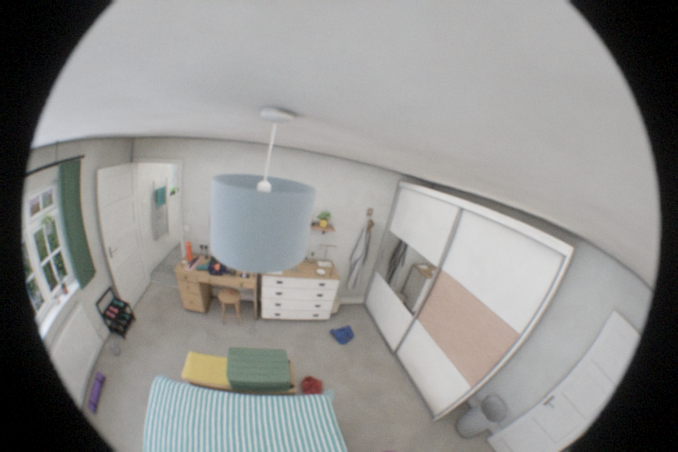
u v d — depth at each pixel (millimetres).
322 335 2557
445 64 119
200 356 1252
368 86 223
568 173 171
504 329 1090
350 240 2968
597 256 610
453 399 1268
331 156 2468
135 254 1820
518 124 155
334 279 2532
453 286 1752
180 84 215
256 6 72
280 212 422
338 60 165
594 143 63
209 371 1155
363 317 3112
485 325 1283
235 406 879
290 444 714
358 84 223
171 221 3207
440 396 1435
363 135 613
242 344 2018
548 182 281
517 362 1163
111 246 1246
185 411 628
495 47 67
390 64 152
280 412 960
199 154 1969
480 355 1220
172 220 3250
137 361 994
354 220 2872
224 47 129
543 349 933
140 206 2033
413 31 90
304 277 2403
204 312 2219
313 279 2464
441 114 244
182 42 94
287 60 174
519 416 732
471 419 1049
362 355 2321
